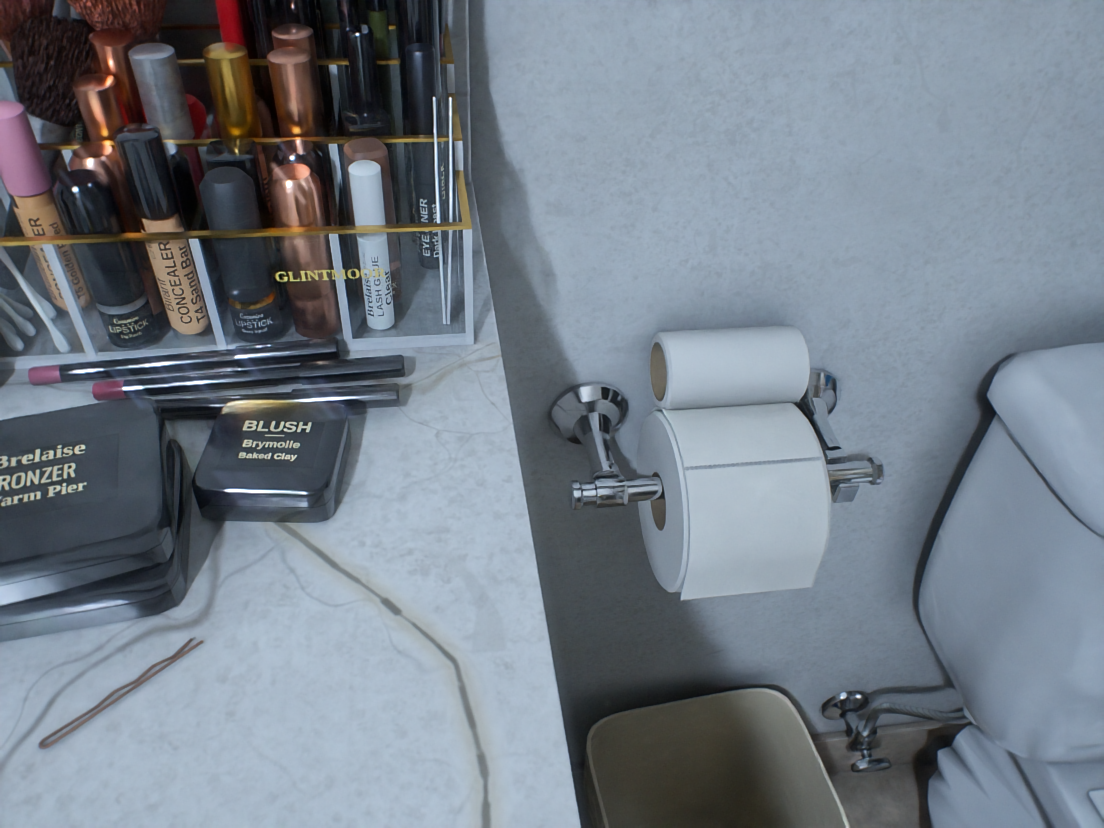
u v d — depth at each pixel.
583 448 0.685
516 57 0.469
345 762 0.243
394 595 0.285
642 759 1.016
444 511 0.313
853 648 0.972
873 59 0.500
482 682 0.264
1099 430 0.575
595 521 0.750
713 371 0.580
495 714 0.256
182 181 0.345
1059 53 0.514
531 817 0.235
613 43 0.471
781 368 0.587
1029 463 0.630
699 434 0.570
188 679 0.260
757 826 1.052
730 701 0.970
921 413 0.717
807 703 1.048
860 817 1.142
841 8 0.477
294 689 0.259
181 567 0.279
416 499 0.317
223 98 0.348
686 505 0.549
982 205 0.582
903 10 0.482
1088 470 0.562
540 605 0.285
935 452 0.755
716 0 0.464
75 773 0.238
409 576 0.291
